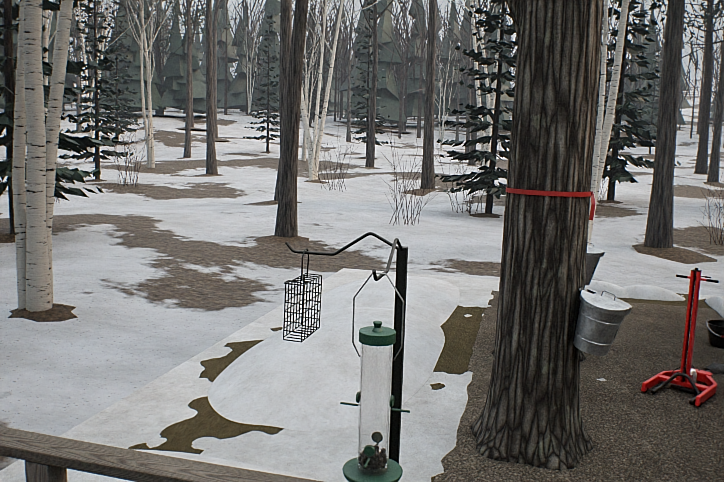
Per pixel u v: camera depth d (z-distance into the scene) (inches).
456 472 151.74
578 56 146.97
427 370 220.66
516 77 156.91
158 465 75.16
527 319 156.16
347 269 408.72
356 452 160.75
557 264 153.36
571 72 147.09
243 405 182.93
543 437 156.75
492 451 159.68
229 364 223.45
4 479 140.29
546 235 152.68
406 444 166.02
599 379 218.70
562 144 149.44
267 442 164.58
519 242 156.13
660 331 281.85
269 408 181.12
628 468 155.39
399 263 62.13
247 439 165.87
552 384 156.52
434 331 263.97
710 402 199.20
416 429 175.30
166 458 76.96
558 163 150.12
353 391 189.94
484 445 162.01
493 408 164.26
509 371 160.24
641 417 186.66
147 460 76.25
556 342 155.46
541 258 153.40
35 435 81.35
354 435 170.42
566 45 146.51
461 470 152.77
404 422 179.67
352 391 189.85
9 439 79.85
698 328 288.57
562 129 149.05
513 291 158.23
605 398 201.26
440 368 226.27
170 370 214.90
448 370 224.46
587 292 153.56
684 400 200.55
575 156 150.31
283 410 180.24
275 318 285.68
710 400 200.92
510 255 158.83
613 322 148.43
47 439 80.41
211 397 191.93
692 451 164.98
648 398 201.91
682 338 271.44
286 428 173.25
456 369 225.73
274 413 179.15
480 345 254.43
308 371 198.06
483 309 314.62
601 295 152.43
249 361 211.76
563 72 147.36
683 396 203.99
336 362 203.65
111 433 165.99
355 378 196.29
